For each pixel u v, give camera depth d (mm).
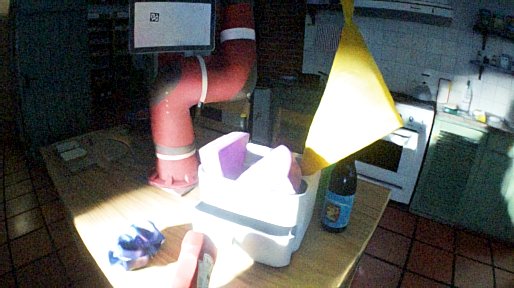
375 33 2256
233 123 2957
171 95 638
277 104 2537
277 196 488
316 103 2274
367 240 590
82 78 2597
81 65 2537
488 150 1436
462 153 1590
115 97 5943
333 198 582
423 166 1810
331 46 2531
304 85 2253
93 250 490
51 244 1346
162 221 622
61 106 2436
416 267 1379
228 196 537
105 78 5582
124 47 5989
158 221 621
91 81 5309
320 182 696
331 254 543
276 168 495
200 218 536
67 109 2517
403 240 1639
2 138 2912
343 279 473
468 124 1517
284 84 2444
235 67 685
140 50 632
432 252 1490
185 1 642
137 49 627
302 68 2880
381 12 1930
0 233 1277
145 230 536
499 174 1406
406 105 1777
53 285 1055
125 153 969
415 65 2108
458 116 1514
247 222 608
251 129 2850
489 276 1174
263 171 512
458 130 1564
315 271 496
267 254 496
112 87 5941
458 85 1892
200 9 673
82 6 2276
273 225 601
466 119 1477
